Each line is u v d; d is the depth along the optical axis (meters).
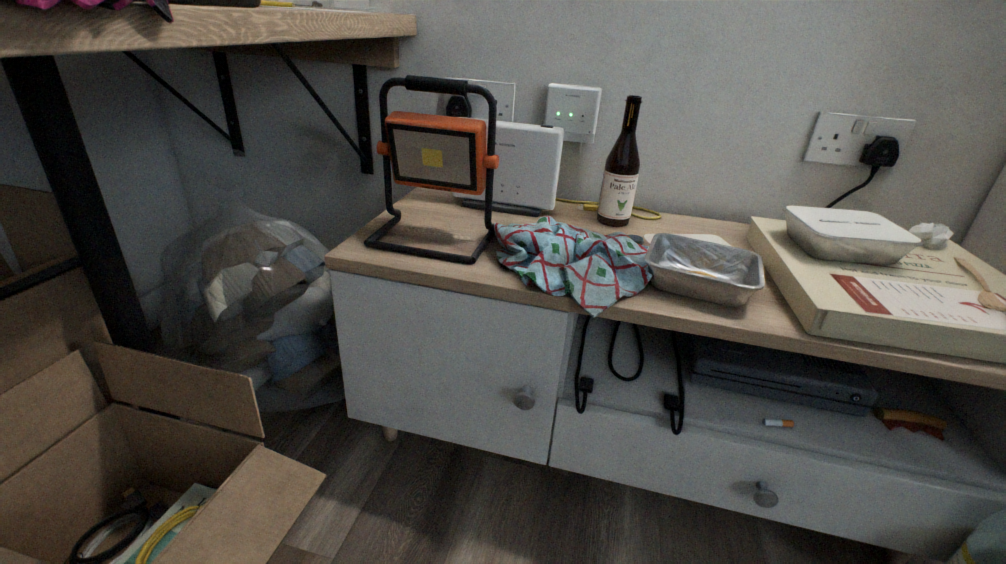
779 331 0.603
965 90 0.778
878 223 0.718
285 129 1.111
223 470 0.756
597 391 0.756
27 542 0.661
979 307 0.600
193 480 0.792
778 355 0.775
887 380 0.822
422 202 0.934
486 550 0.773
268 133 1.126
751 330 0.603
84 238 0.675
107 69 1.032
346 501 0.835
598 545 0.791
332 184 1.146
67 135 0.622
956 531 0.664
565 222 0.885
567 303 0.649
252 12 0.533
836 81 0.814
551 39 0.892
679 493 0.757
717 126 0.889
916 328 0.565
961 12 0.737
